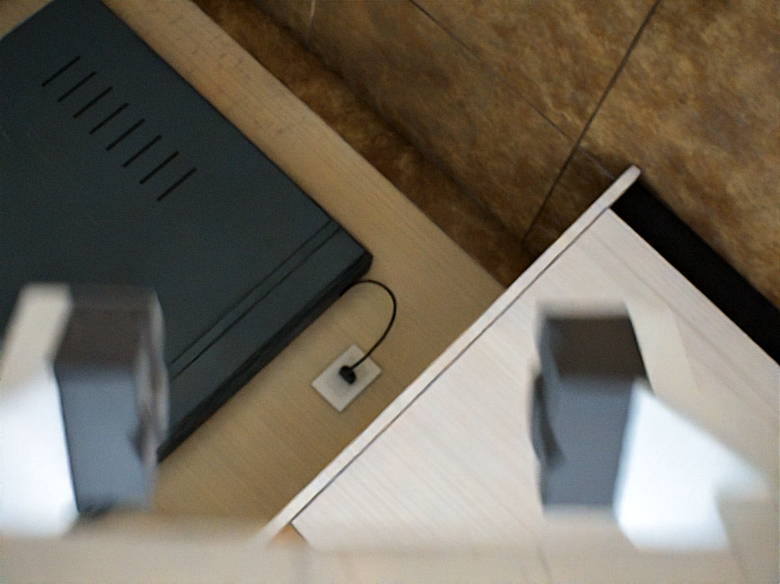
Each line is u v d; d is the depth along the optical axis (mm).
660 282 2019
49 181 2394
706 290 2058
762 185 1876
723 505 109
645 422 126
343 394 2415
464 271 2552
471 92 2321
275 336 2351
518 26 2066
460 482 1855
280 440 2374
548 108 2170
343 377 2419
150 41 2655
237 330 2334
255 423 2380
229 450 2354
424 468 1856
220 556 91
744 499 109
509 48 2130
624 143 2073
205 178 2439
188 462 2335
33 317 132
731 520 107
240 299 2357
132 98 2483
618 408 128
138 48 2527
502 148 2378
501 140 2361
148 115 2474
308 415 2399
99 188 2403
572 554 93
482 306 2529
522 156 2345
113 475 132
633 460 130
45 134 2430
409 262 2543
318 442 2382
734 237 2021
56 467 129
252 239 2405
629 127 2032
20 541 92
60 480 130
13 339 129
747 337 2003
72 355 127
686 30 1764
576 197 2303
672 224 2096
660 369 128
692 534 123
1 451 120
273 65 2662
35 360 126
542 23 2011
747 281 2076
